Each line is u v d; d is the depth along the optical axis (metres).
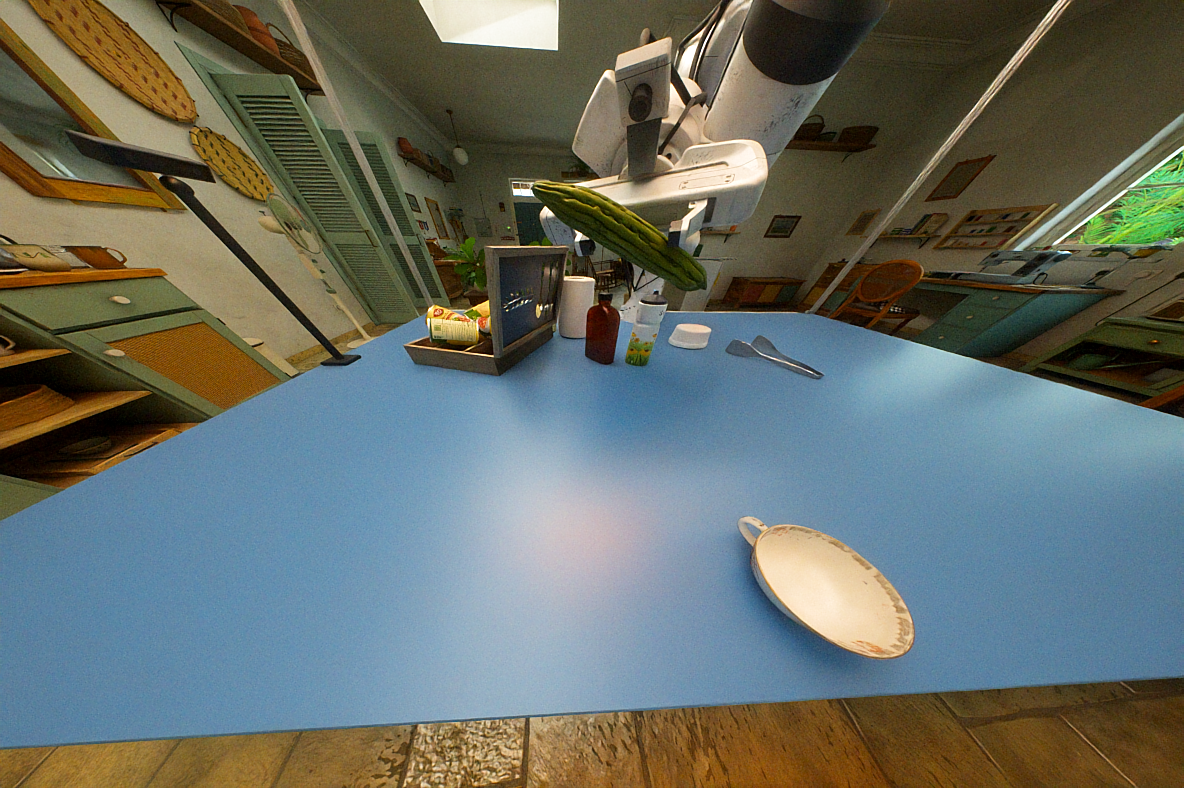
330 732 0.500
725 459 0.355
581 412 0.449
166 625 0.194
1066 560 0.246
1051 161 2.098
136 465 0.329
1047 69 2.096
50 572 0.223
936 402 0.498
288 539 0.251
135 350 0.976
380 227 2.932
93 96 1.169
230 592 0.213
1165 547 0.258
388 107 3.325
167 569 0.227
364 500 0.290
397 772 0.463
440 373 0.574
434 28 2.332
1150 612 0.211
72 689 0.166
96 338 0.892
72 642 0.185
